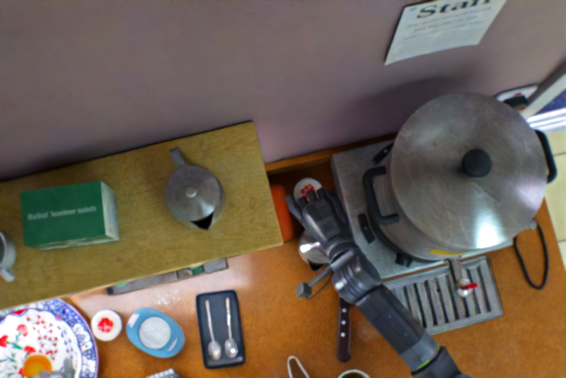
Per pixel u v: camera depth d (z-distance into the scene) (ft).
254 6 2.690
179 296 5.523
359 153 5.355
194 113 3.809
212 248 4.068
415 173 3.964
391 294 4.662
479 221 3.916
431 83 4.356
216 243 4.072
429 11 3.130
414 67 3.948
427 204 3.939
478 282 5.528
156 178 4.133
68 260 4.061
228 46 3.016
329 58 3.472
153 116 3.688
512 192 3.931
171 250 4.067
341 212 4.867
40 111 3.205
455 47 3.765
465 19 3.342
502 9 3.352
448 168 3.945
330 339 5.465
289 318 5.492
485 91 4.884
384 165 4.484
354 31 3.195
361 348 5.453
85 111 3.358
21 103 3.051
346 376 5.379
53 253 4.068
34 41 2.510
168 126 3.922
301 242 5.293
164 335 5.372
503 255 5.556
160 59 2.972
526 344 5.447
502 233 3.931
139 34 2.682
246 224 4.088
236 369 5.434
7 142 3.503
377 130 5.271
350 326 5.428
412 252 4.787
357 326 5.479
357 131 5.147
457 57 3.951
